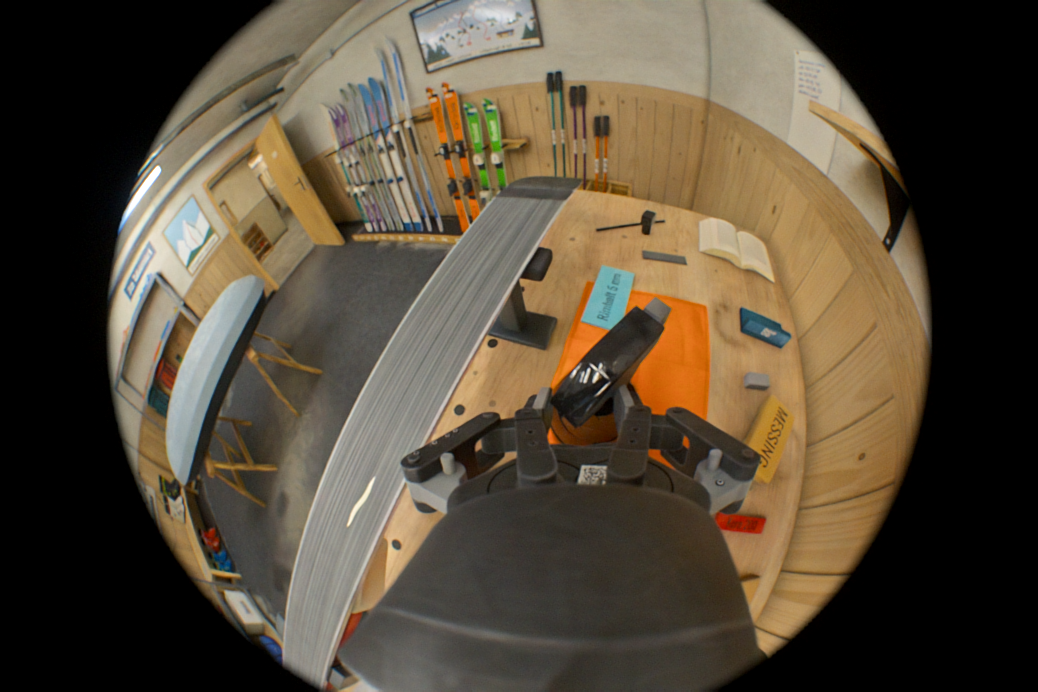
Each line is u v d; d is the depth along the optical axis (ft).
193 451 1.580
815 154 0.562
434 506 0.262
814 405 0.741
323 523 0.469
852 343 0.494
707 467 0.228
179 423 1.421
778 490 0.649
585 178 4.809
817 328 0.836
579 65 2.987
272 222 12.200
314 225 8.345
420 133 5.337
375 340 5.529
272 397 5.094
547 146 4.856
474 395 1.263
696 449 0.271
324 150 6.339
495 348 1.396
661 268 1.539
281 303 7.657
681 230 1.738
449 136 5.273
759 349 1.095
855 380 0.432
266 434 4.420
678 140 3.523
